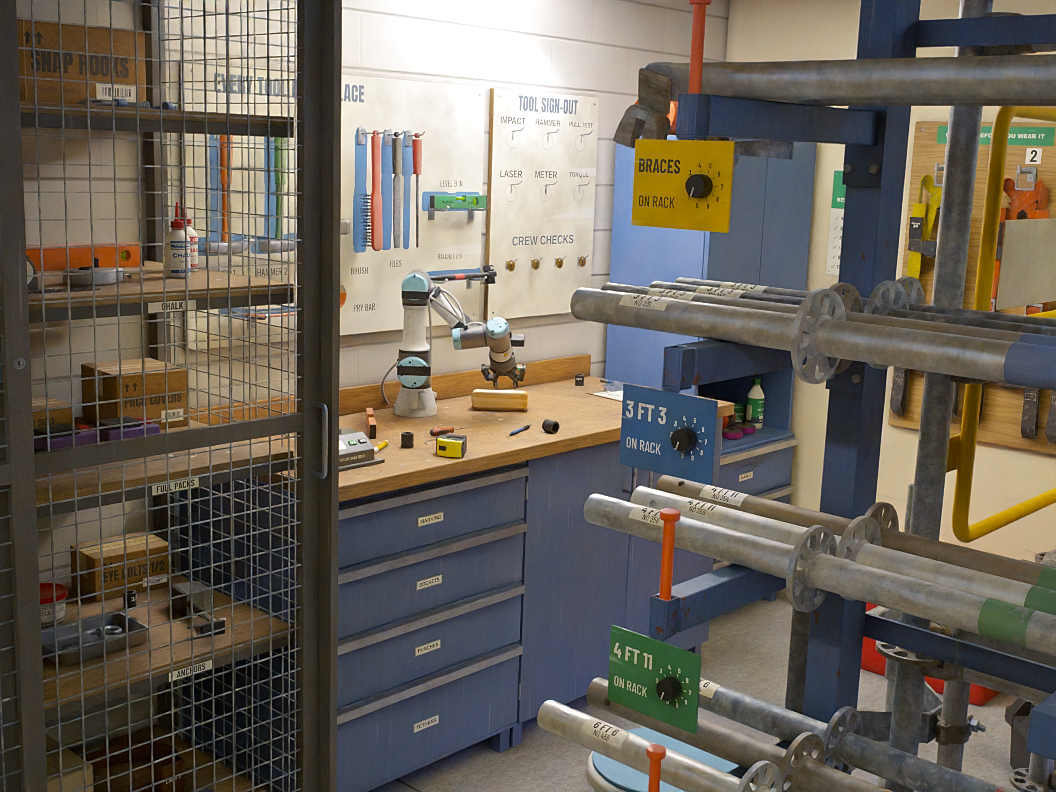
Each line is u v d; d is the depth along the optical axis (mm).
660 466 1660
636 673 1730
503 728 3600
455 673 3376
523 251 4204
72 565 3127
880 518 1891
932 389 2034
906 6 1881
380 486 3053
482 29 3940
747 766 1932
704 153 1557
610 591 3878
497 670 3541
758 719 2060
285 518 2968
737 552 1822
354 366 3768
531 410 3915
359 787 3214
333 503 2840
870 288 1940
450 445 3266
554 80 4216
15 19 2159
